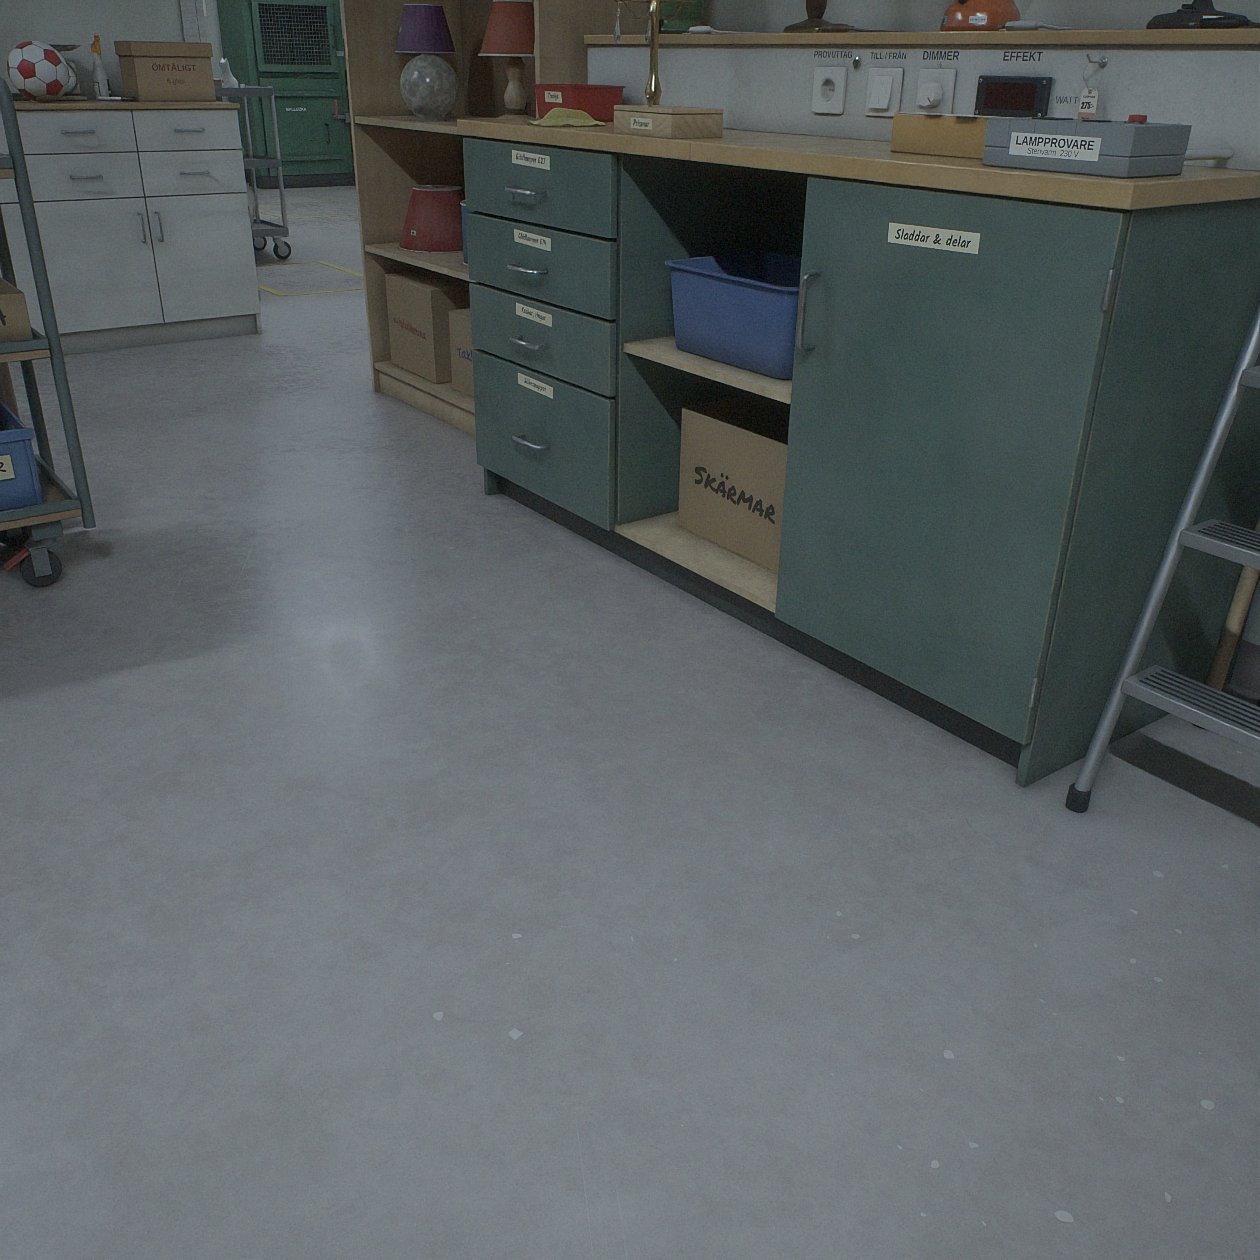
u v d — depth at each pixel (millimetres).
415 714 2045
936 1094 1307
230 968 1468
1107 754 1964
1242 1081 1332
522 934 1535
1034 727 1821
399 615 2407
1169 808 1823
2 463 2370
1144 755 1964
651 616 2424
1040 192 1559
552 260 2532
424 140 3803
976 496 1776
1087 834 1758
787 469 2098
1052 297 1591
